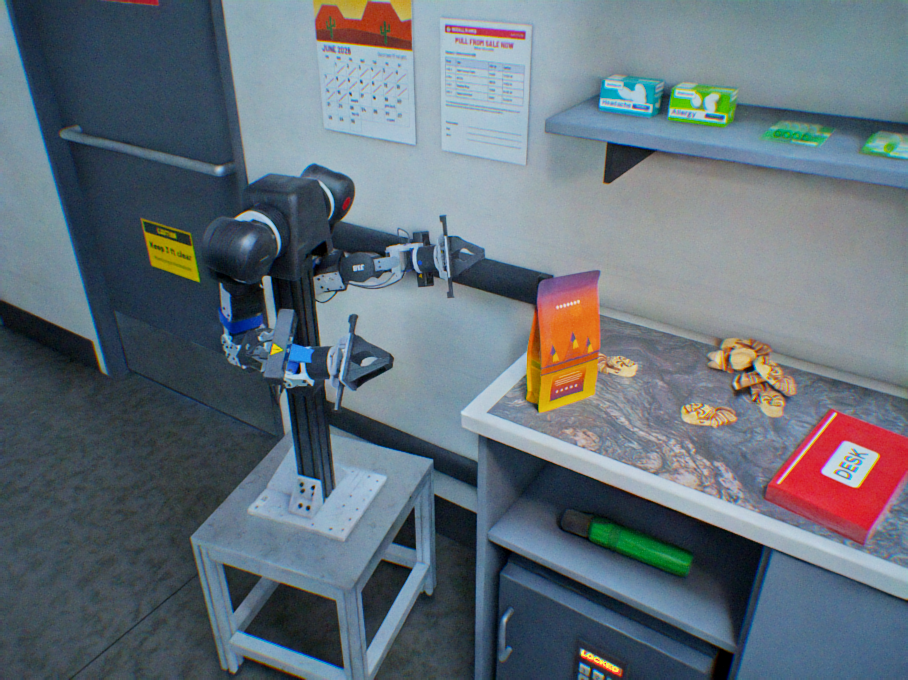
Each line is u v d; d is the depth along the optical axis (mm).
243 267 1300
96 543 2349
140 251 2737
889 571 1021
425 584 2127
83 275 2912
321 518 1744
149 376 3090
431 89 1694
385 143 1831
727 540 1480
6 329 3520
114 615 2114
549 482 1632
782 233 1402
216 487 2562
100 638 2049
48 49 2528
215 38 2077
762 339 1511
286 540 1700
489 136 1656
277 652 1841
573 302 1281
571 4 1440
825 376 1422
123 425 2870
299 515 1748
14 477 2622
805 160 1073
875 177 1033
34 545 2346
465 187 1755
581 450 1249
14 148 2813
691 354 1496
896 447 1193
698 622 1316
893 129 1187
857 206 1313
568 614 1462
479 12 1552
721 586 1383
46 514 2463
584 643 1461
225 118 2190
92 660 1990
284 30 1857
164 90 2288
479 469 1428
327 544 1688
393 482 1861
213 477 2606
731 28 1305
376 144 1848
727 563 1430
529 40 1512
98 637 2052
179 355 2889
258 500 1798
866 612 1073
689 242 1510
